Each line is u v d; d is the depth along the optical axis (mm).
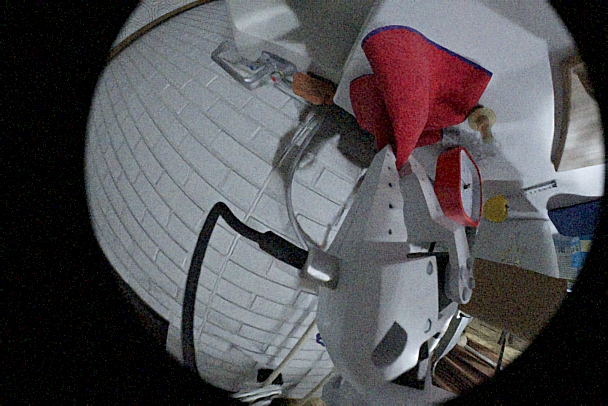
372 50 55
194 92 228
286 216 284
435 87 95
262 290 199
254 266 215
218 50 180
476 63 58
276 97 347
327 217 322
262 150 299
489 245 195
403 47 50
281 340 145
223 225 216
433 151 184
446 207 116
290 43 243
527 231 112
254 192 268
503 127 79
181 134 198
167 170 164
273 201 281
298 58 261
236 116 285
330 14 308
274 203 281
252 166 280
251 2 152
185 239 150
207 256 167
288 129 340
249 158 281
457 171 115
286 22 251
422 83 58
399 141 60
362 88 120
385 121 85
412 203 61
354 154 400
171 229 134
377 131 85
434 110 112
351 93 148
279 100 349
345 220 51
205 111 246
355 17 299
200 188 206
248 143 291
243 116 294
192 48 222
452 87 85
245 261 210
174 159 179
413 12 53
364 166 406
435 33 59
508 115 67
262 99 332
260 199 270
